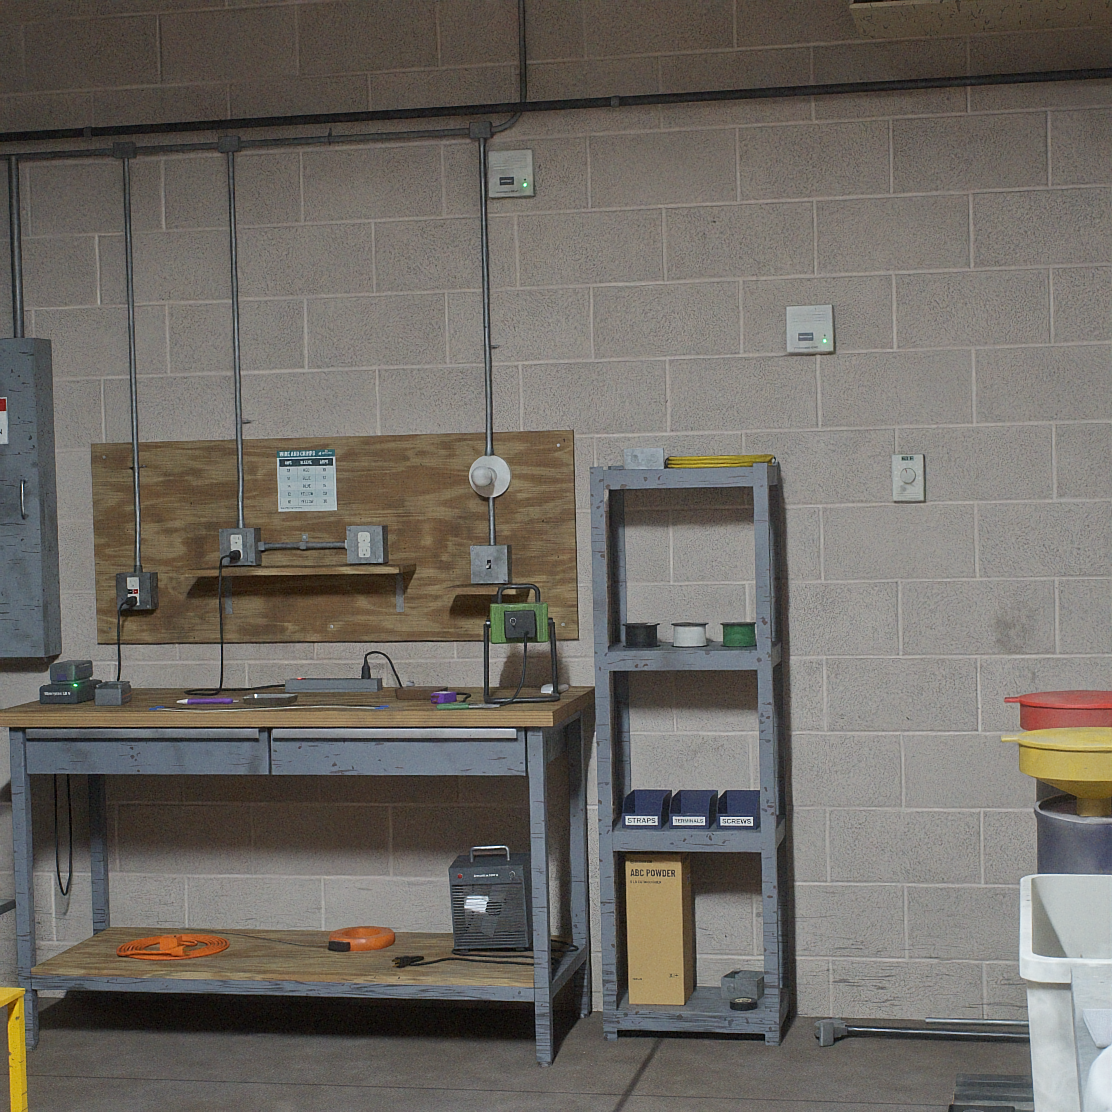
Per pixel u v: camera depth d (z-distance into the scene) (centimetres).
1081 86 585.2
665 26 606.4
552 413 617.5
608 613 616.9
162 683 644.2
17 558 638.0
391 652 629.9
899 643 601.5
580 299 614.5
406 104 622.0
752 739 610.5
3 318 648.9
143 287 639.9
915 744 601.6
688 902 602.4
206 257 635.7
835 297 600.5
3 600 639.4
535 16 613.5
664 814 595.7
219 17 631.7
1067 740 383.2
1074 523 590.6
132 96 638.0
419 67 620.7
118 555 643.1
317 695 611.0
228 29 631.3
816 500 604.0
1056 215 588.0
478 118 618.0
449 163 620.2
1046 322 589.7
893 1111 521.2
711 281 607.3
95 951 613.0
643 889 594.3
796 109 600.4
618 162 610.7
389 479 625.9
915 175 594.8
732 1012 584.9
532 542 618.4
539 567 618.3
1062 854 379.1
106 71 639.2
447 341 622.9
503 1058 575.9
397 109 614.8
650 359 611.6
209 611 638.3
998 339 592.4
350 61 624.6
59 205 643.9
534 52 614.0
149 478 640.2
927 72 593.0
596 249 613.0
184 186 636.0
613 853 619.7
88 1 639.6
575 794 612.5
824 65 598.3
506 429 620.4
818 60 598.6
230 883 642.8
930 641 599.5
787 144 601.3
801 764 608.0
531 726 563.6
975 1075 488.1
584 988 614.5
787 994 604.3
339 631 630.8
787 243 602.4
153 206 638.2
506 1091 545.8
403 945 610.6
